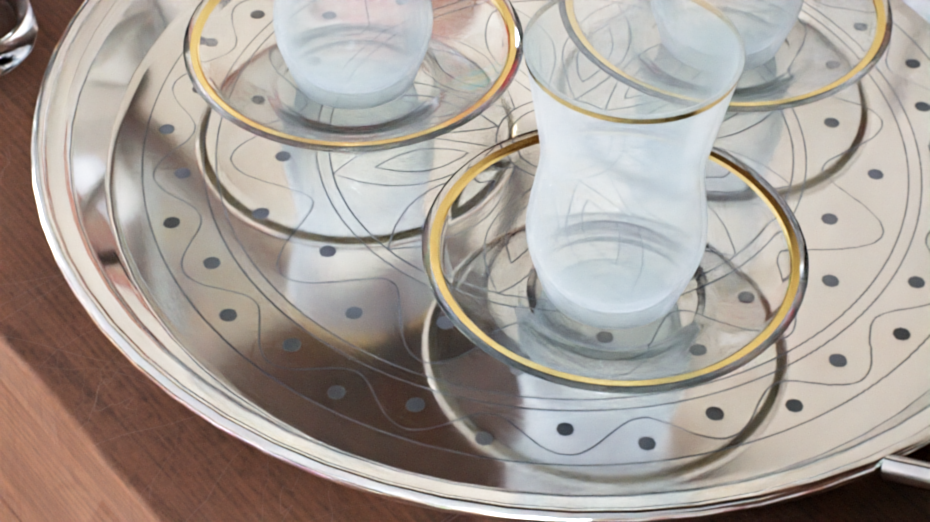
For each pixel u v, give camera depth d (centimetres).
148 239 55.5
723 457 49.5
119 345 49.9
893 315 53.3
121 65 60.8
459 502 45.9
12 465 65.7
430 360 52.0
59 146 56.2
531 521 45.8
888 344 52.5
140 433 50.3
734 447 49.7
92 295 51.2
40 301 53.9
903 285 54.2
